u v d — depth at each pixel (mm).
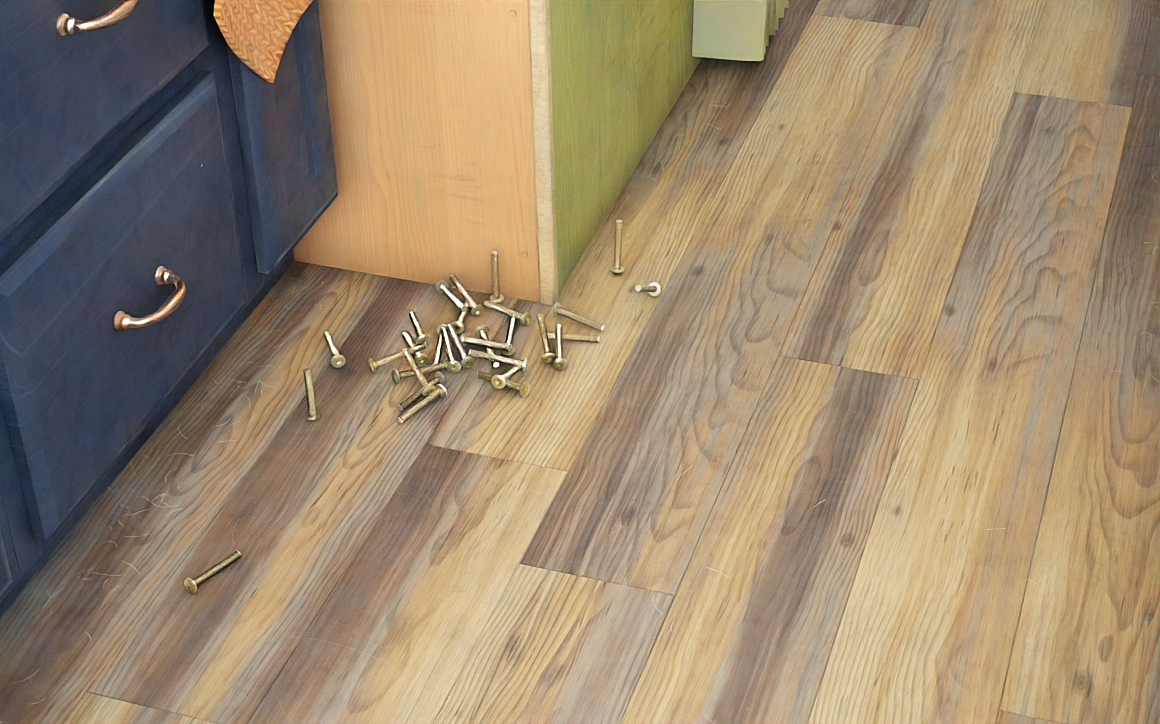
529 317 2175
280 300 2232
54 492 1698
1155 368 2095
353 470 1980
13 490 1672
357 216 2232
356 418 2050
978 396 2061
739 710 1702
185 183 1829
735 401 2062
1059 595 1812
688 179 2433
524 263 2195
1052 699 1706
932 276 2247
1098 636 1768
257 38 1904
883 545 1873
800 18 2789
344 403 2072
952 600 1810
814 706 1704
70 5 1591
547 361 2119
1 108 1523
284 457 1999
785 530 1893
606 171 2335
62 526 1761
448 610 1811
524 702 1715
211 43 1873
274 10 1924
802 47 2716
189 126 1817
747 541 1881
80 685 1741
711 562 1858
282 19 1939
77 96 1625
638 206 2383
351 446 2012
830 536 1885
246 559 1874
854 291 2225
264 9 1907
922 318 2179
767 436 2013
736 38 2608
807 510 1917
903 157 2467
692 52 2632
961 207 2367
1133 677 1726
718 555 1866
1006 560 1853
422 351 2146
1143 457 1974
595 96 2238
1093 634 1770
